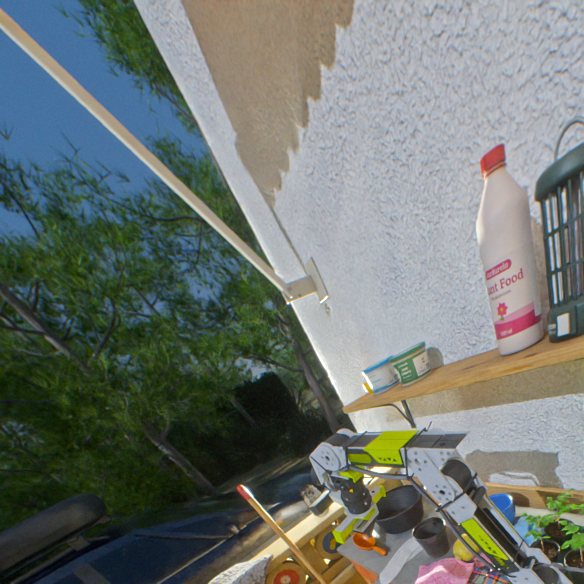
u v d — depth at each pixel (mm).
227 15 639
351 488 609
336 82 582
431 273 699
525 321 528
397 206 655
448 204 588
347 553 1191
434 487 465
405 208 646
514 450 870
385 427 1257
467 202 564
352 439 544
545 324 606
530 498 917
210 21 670
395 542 1108
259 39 627
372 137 601
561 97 414
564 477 814
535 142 458
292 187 806
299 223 868
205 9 661
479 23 422
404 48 489
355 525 654
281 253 1002
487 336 706
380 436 509
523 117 450
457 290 684
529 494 909
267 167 819
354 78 559
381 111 563
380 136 590
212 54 717
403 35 480
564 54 392
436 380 693
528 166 480
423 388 717
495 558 511
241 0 603
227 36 666
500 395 785
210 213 767
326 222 805
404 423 1149
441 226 621
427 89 502
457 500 466
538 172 476
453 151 531
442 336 787
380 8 477
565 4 368
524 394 737
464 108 487
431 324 787
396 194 640
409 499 1244
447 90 486
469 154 518
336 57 557
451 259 649
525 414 770
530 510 930
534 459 842
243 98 736
